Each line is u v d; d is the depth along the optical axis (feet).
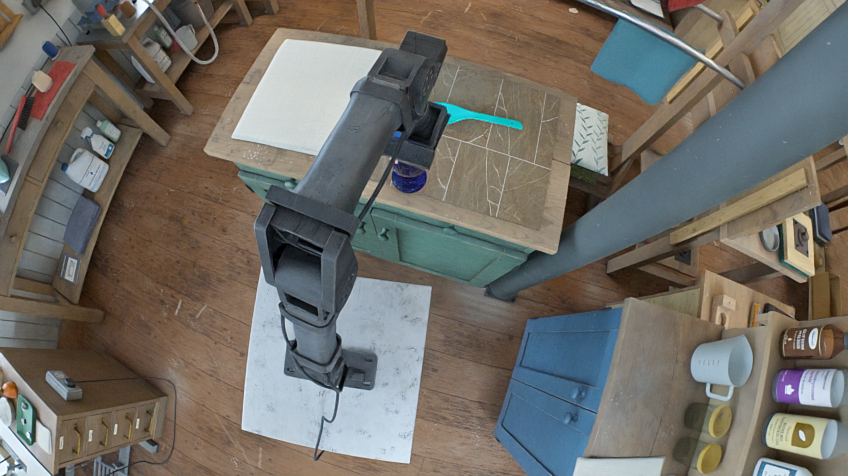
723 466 1.657
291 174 2.583
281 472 4.542
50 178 4.112
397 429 2.139
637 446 2.093
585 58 6.576
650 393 2.199
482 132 2.667
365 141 1.117
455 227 3.008
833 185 6.307
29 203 2.968
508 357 5.095
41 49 2.994
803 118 0.627
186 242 5.404
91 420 2.879
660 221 1.618
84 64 3.164
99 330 4.918
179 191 5.630
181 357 4.921
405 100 1.196
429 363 5.057
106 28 3.486
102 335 4.899
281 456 4.614
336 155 1.096
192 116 6.031
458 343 5.138
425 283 5.344
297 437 2.098
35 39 2.799
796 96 0.621
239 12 6.192
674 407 2.163
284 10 6.770
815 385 1.014
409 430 2.139
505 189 2.555
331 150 1.101
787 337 1.357
